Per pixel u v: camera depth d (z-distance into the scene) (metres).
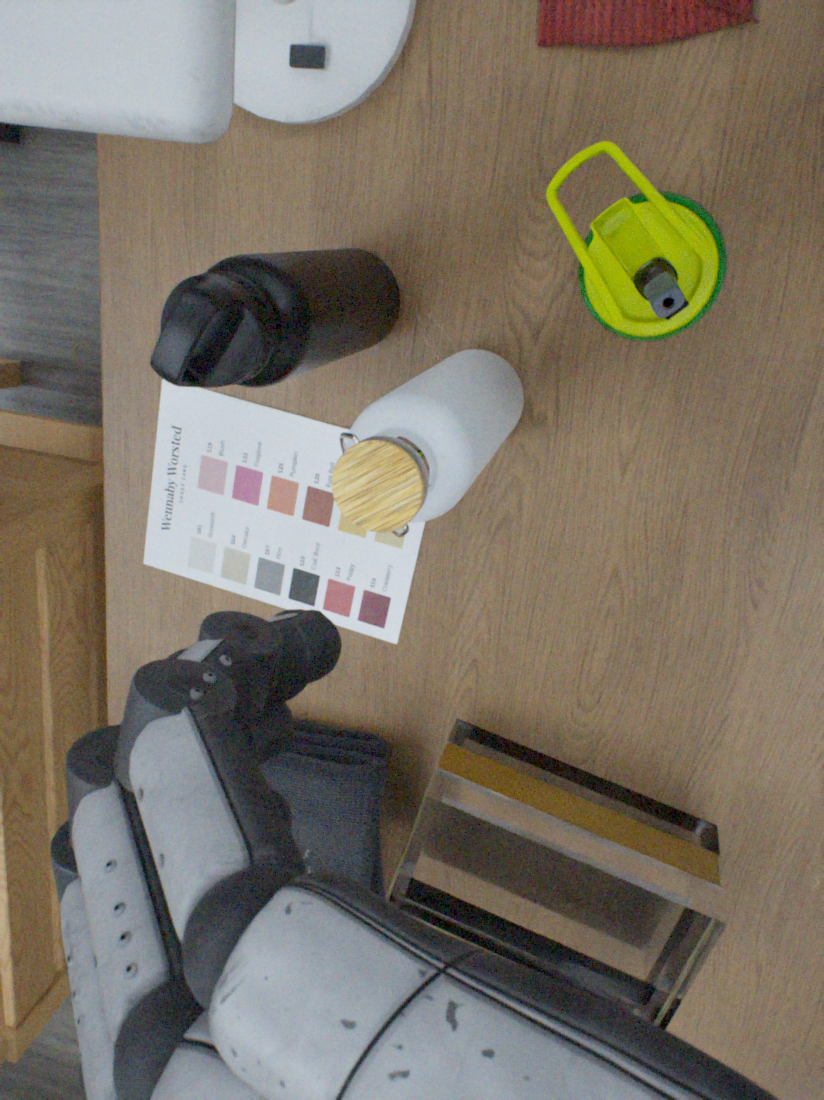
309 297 0.496
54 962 1.196
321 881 0.126
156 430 0.761
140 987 0.143
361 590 0.756
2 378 1.611
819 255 0.590
